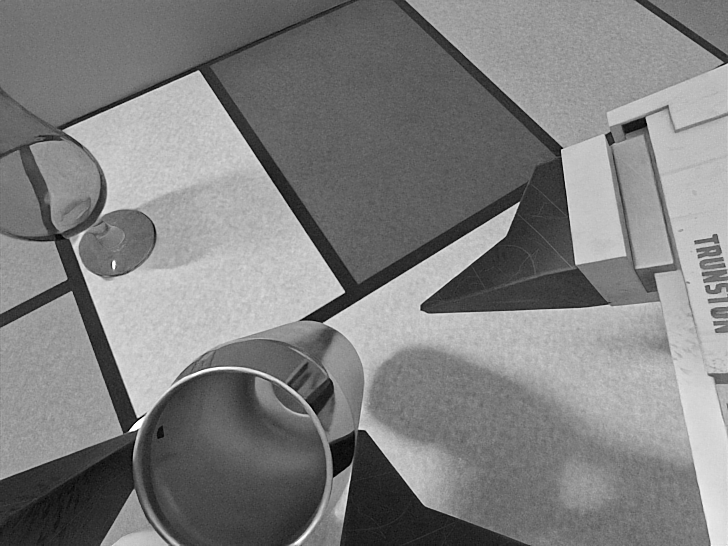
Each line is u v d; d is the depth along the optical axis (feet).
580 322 1.009
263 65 1.398
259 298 1.053
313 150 1.244
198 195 1.187
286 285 1.066
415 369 0.971
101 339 1.018
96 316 1.043
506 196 1.162
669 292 0.307
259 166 1.224
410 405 0.938
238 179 1.207
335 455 0.354
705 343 0.271
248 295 1.057
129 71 1.290
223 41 1.384
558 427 0.912
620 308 1.021
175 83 1.373
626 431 0.906
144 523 0.854
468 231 1.119
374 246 1.107
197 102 1.335
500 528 0.837
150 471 0.355
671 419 0.914
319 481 0.496
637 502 0.850
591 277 0.337
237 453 0.548
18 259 1.114
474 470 0.881
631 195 0.335
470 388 0.950
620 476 0.870
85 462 0.318
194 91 1.356
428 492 0.866
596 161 0.333
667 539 0.823
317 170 1.214
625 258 0.297
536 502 0.854
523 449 0.896
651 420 0.914
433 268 1.076
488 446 0.900
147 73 1.327
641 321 1.006
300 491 0.490
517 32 1.437
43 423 0.940
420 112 1.297
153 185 1.205
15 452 0.916
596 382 0.950
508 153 1.224
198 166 1.229
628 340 0.988
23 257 1.116
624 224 0.323
